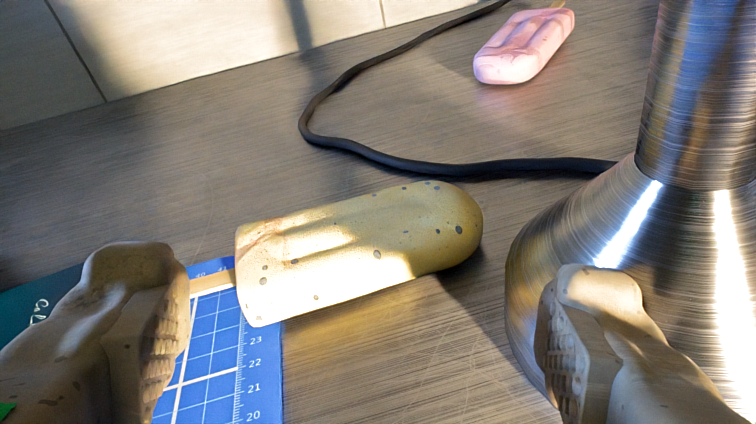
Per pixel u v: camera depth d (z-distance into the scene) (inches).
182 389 6.06
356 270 6.31
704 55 3.27
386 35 17.48
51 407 2.14
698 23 3.19
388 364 5.88
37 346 2.66
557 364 3.52
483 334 5.96
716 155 3.63
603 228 4.41
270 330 6.58
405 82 13.35
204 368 6.27
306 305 6.35
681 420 2.30
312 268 6.29
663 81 3.62
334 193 9.35
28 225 10.88
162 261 3.63
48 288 8.48
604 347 3.00
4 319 7.96
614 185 4.47
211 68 18.53
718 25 3.12
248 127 12.99
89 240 9.79
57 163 13.68
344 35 18.80
